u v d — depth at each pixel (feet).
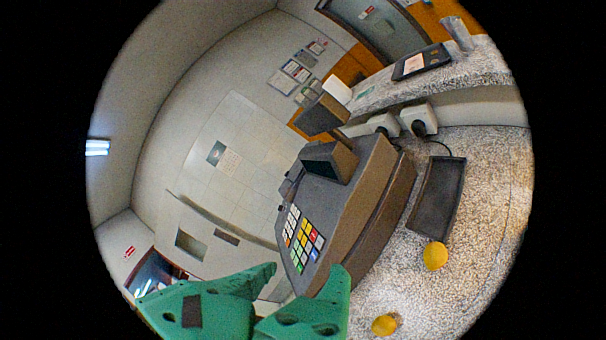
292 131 5.130
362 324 0.525
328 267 0.717
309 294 0.696
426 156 0.945
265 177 4.925
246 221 4.774
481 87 0.258
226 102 4.110
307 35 4.848
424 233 0.630
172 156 3.503
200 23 1.698
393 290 0.586
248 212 4.785
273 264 0.272
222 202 4.398
